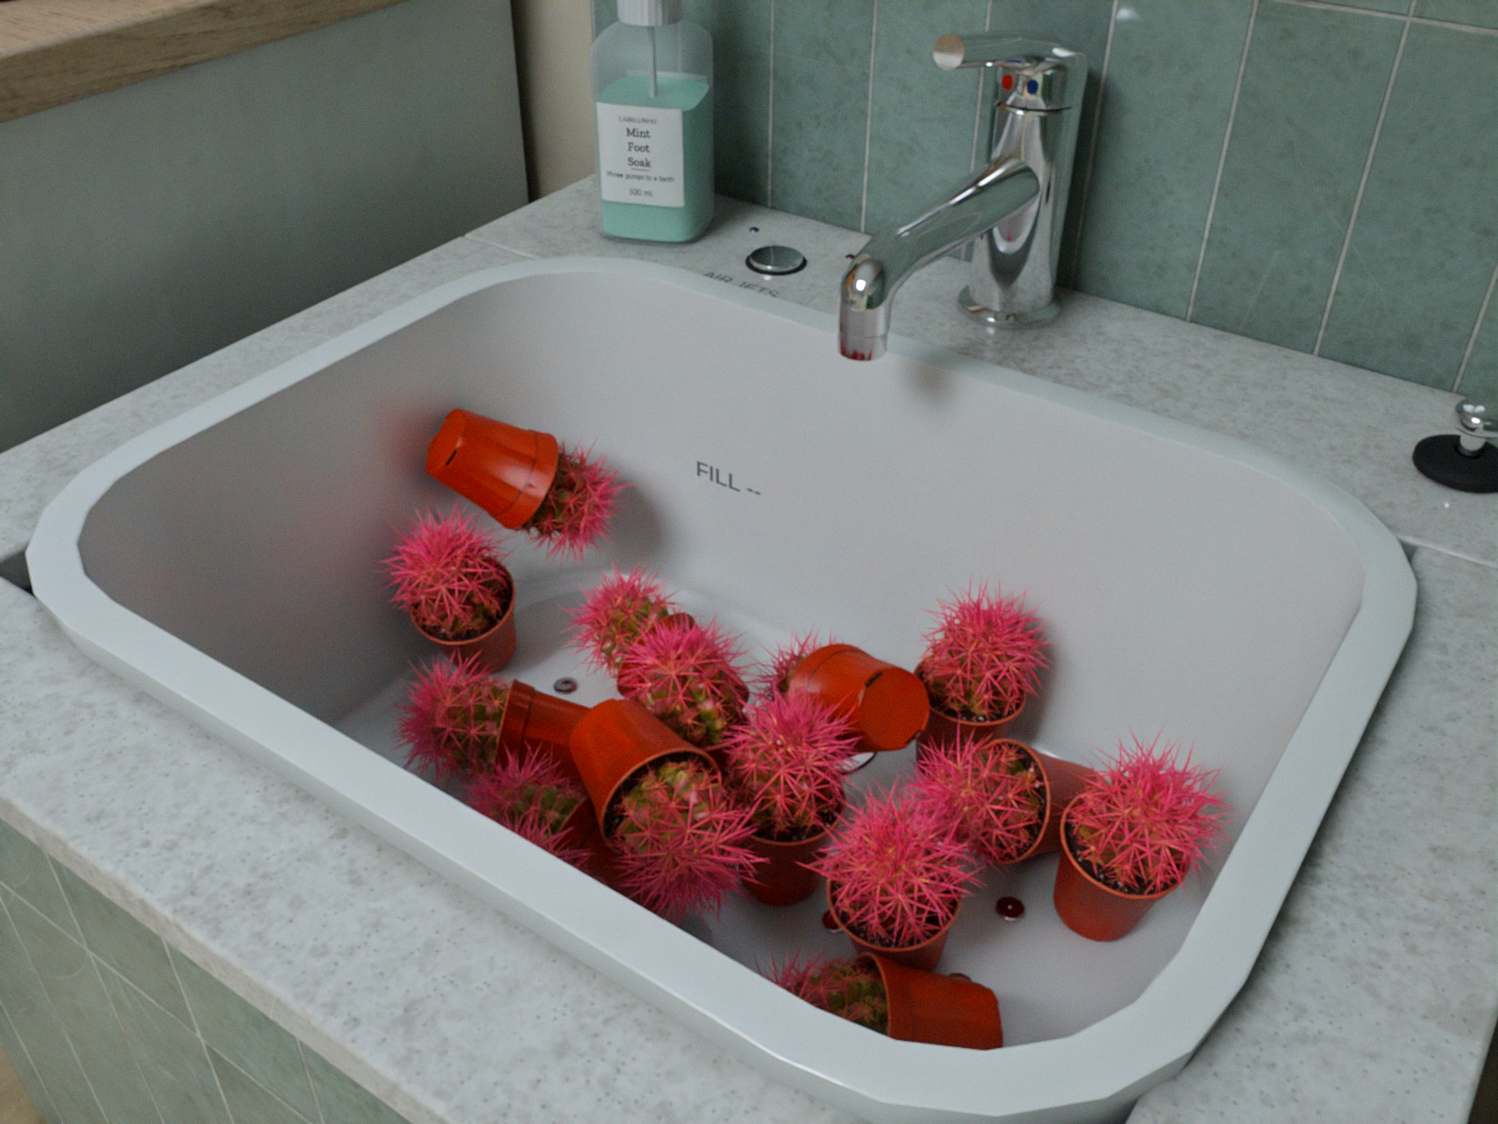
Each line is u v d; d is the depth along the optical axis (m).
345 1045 0.369
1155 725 0.650
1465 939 0.396
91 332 0.699
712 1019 0.359
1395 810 0.436
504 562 0.778
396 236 0.849
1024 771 0.589
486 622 0.706
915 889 0.523
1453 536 0.557
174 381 0.655
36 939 0.550
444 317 0.694
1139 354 0.680
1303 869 0.417
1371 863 0.419
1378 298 0.651
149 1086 0.562
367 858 0.419
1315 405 0.641
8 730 0.463
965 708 0.649
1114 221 0.708
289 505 0.644
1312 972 0.387
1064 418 0.614
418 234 0.863
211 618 0.622
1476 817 0.434
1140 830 0.549
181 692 0.458
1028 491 0.640
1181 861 0.552
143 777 0.446
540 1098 0.355
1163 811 0.543
